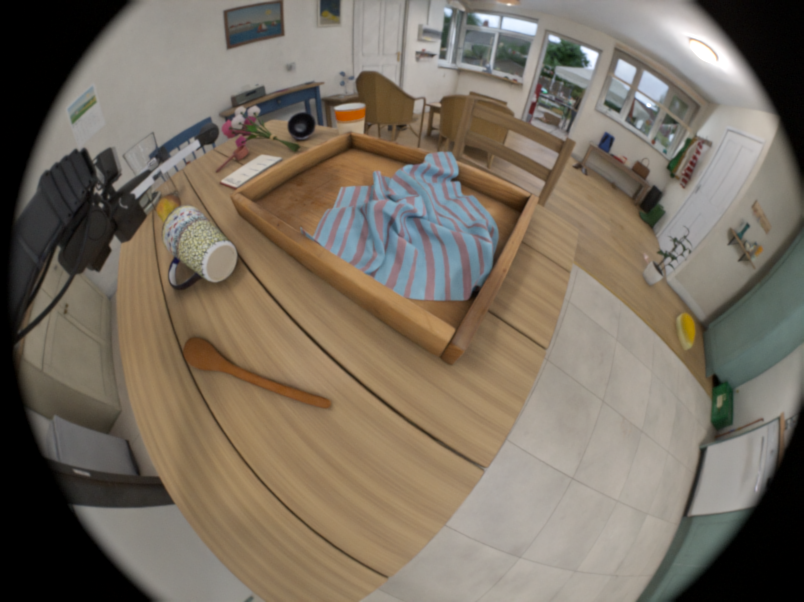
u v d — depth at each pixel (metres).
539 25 1.526
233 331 0.225
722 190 0.638
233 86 1.036
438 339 0.199
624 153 2.205
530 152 2.597
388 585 0.385
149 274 0.253
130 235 0.144
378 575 0.099
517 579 0.370
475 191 0.394
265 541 0.100
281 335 0.231
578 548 0.414
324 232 0.299
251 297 0.254
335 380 0.212
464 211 0.344
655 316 1.210
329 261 0.231
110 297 0.861
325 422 0.188
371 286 0.217
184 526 0.266
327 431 0.183
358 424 0.190
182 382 0.177
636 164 2.059
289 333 0.234
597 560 0.319
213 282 0.260
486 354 0.239
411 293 0.260
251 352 0.215
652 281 1.350
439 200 0.361
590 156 2.687
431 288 0.265
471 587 0.373
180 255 0.217
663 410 0.784
